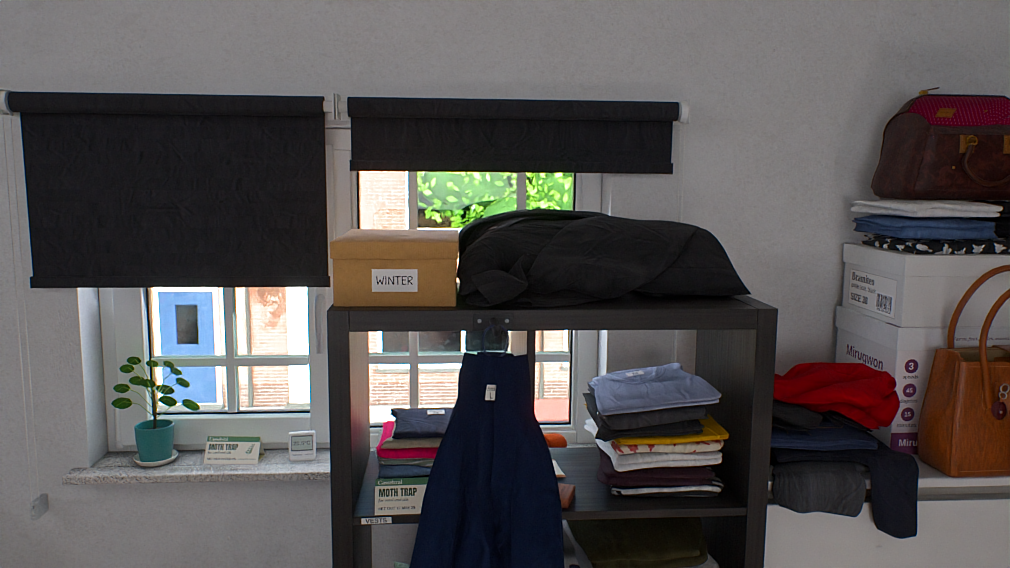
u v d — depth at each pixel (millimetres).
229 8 1771
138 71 1774
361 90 1816
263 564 1952
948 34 1900
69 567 1916
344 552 1472
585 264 1517
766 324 1473
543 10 1822
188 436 1981
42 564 1910
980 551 1631
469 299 1483
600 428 1557
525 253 1531
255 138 1790
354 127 1803
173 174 1788
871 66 1897
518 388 1334
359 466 1580
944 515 1614
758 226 1930
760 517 1525
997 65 1920
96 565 1921
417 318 1423
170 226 1805
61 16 1747
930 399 1641
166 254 1814
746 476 1525
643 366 1956
